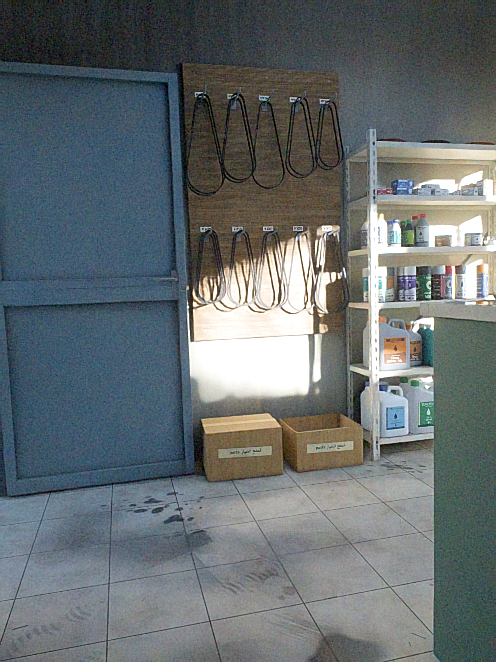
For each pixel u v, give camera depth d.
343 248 3.128
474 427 1.101
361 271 3.168
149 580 1.799
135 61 2.757
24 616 1.623
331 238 3.070
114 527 2.206
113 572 1.857
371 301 2.826
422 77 3.162
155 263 2.672
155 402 2.729
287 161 2.968
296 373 3.119
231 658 1.411
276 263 3.001
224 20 2.851
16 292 2.487
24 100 2.454
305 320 3.072
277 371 3.089
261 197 2.948
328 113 3.004
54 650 1.465
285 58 2.949
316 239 3.048
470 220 3.322
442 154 3.109
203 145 2.847
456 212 3.293
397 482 2.589
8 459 2.537
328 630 1.510
